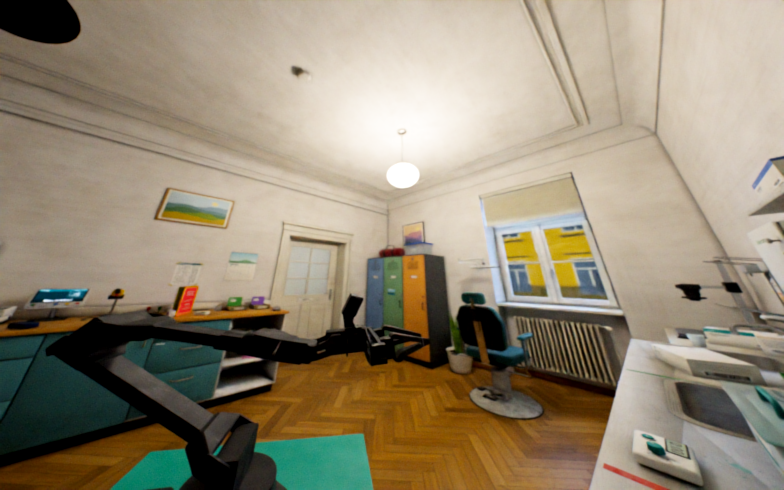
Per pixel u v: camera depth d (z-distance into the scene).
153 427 1.611
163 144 2.612
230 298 2.505
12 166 1.903
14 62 1.772
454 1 1.351
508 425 1.689
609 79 1.852
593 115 2.250
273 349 0.396
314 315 3.440
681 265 1.957
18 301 1.751
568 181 2.742
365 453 0.474
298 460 0.453
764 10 0.726
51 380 1.402
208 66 1.786
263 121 2.400
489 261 3.098
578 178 2.652
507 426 1.677
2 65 1.802
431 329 2.938
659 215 2.127
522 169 3.113
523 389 2.264
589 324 2.297
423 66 1.762
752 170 1.098
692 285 1.697
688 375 0.823
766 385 0.747
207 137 2.684
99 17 1.460
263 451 0.475
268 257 3.036
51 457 1.332
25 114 1.999
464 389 2.247
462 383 2.379
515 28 1.490
